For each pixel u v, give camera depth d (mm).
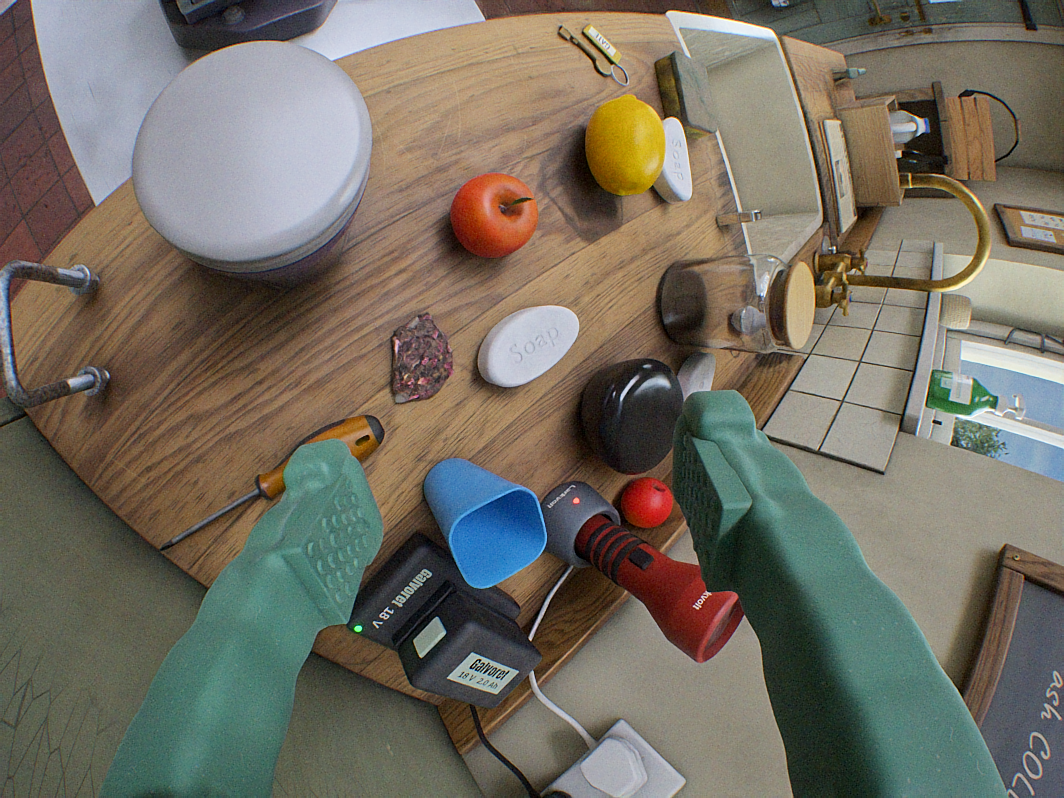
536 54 221
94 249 103
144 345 142
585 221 301
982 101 396
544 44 220
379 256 217
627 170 246
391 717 280
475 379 285
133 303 131
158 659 119
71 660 66
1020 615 147
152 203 71
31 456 92
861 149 627
